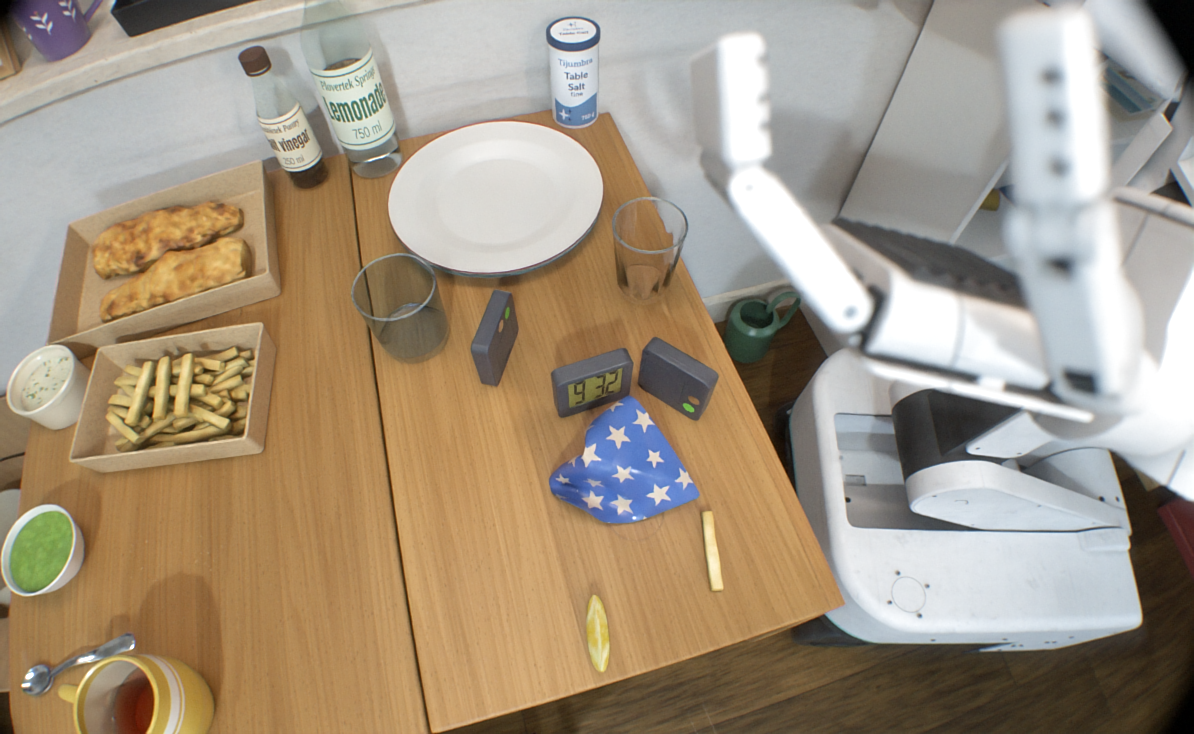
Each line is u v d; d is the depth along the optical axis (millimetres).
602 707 1121
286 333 665
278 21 637
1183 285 154
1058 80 76
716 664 1155
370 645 502
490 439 596
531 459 585
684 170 1077
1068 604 832
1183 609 1147
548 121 835
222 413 587
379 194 770
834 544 903
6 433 1080
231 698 480
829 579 547
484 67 802
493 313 581
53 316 636
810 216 1298
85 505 567
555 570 532
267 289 673
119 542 548
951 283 155
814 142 1101
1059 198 86
